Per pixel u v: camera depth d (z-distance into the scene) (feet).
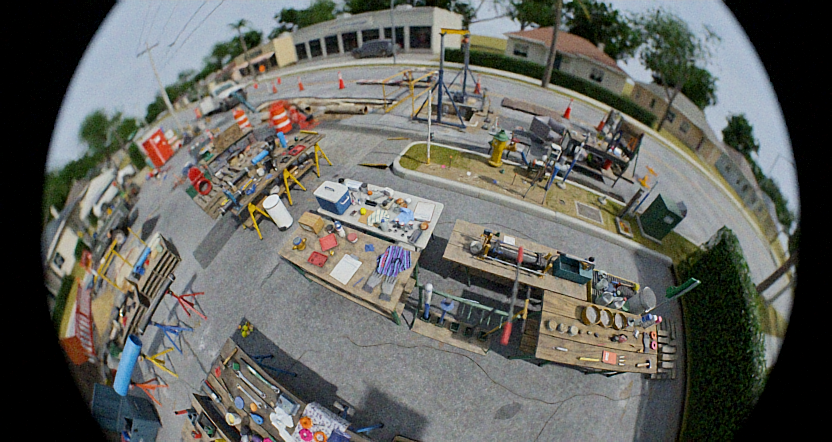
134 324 4.763
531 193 12.011
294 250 6.935
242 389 3.812
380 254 6.868
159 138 17.785
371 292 6.026
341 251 6.944
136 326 4.917
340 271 6.462
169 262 8.133
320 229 7.502
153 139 16.428
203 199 10.995
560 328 5.049
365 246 7.043
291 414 3.699
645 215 9.909
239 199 8.883
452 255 7.612
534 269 6.801
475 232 8.249
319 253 6.781
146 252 7.017
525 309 4.261
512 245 7.308
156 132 16.696
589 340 4.795
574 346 4.765
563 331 4.977
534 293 7.964
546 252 7.613
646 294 5.744
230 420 2.961
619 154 12.070
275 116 17.166
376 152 15.232
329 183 8.096
